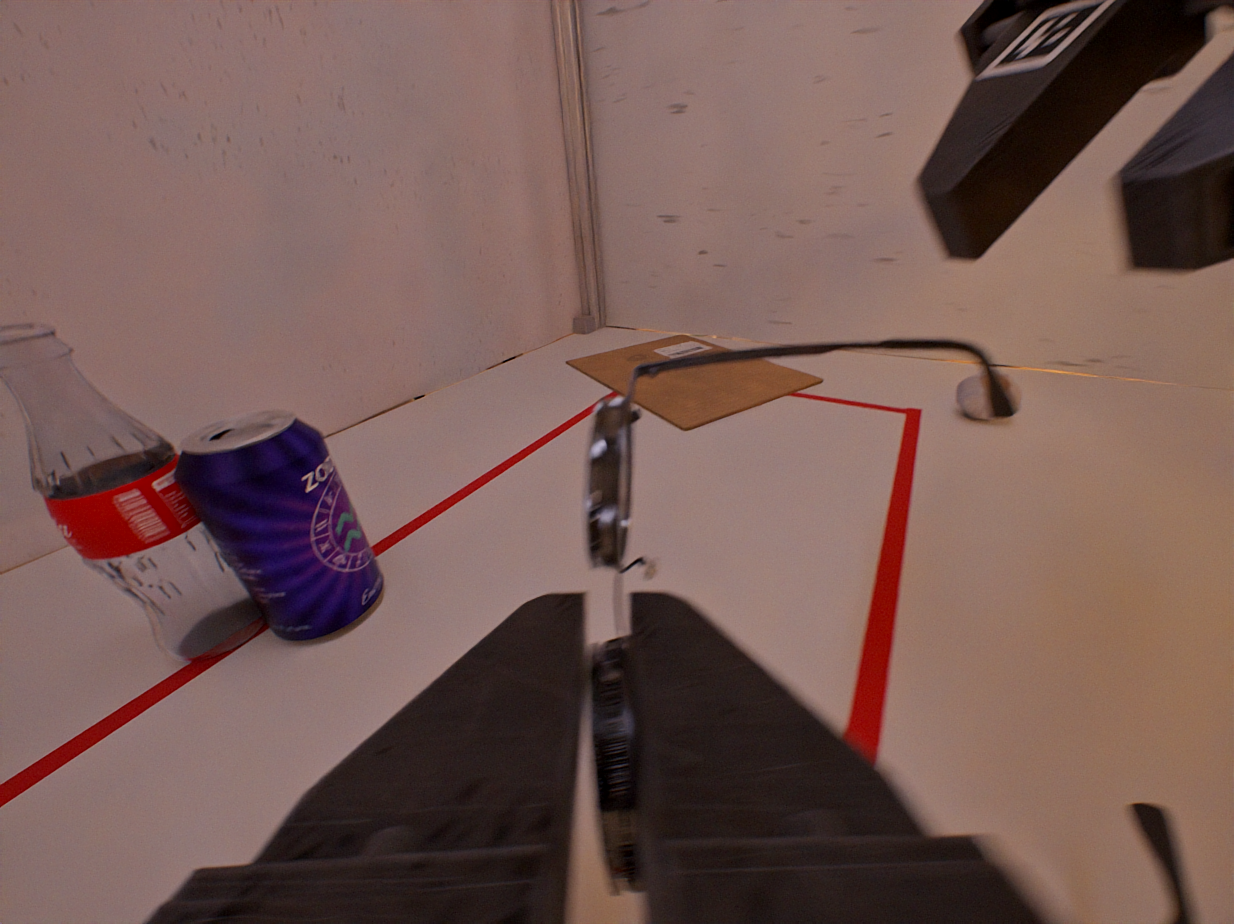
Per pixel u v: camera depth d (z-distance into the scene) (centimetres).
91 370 33.9
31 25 28.5
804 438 42.9
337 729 20.9
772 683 8.1
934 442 41.0
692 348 68.2
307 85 41.4
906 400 49.1
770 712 7.4
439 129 52.4
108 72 31.5
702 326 75.2
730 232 66.5
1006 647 22.8
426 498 37.3
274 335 43.2
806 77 53.9
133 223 33.8
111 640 26.1
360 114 45.3
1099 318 50.4
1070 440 40.1
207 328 38.8
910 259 56.6
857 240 58.7
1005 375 42.2
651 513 34.0
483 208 60.2
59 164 30.5
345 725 21.1
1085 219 47.7
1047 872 15.4
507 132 60.5
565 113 67.3
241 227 39.4
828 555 29.2
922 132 50.9
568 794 6.3
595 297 79.3
